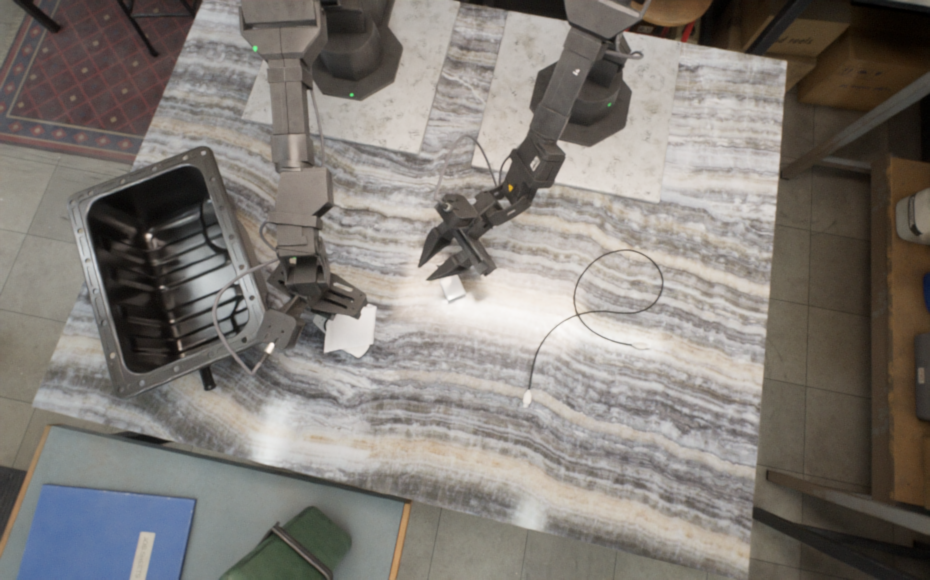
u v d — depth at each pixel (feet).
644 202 2.748
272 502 2.753
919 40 5.355
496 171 2.781
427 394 2.504
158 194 2.483
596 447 2.435
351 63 2.718
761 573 4.870
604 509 2.366
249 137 2.866
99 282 2.219
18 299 5.607
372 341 2.536
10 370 5.413
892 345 4.569
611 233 2.706
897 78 5.466
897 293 4.678
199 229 2.722
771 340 5.427
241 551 2.694
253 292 2.199
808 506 5.015
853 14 5.447
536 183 1.973
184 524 2.704
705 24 5.817
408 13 3.015
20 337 5.501
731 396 2.490
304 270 1.837
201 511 2.745
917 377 4.451
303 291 1.868
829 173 5.906
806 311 5.502
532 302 2.615
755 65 2.957
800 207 5.803
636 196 2.711
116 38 6.432
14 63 6.351
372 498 2.754
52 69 6.325
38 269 5.692
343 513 2.737
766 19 5.039
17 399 5.336
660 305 2.606
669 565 4.894
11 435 5.245
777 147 2.824
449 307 2.612
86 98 6.217
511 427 2.461
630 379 2.514
